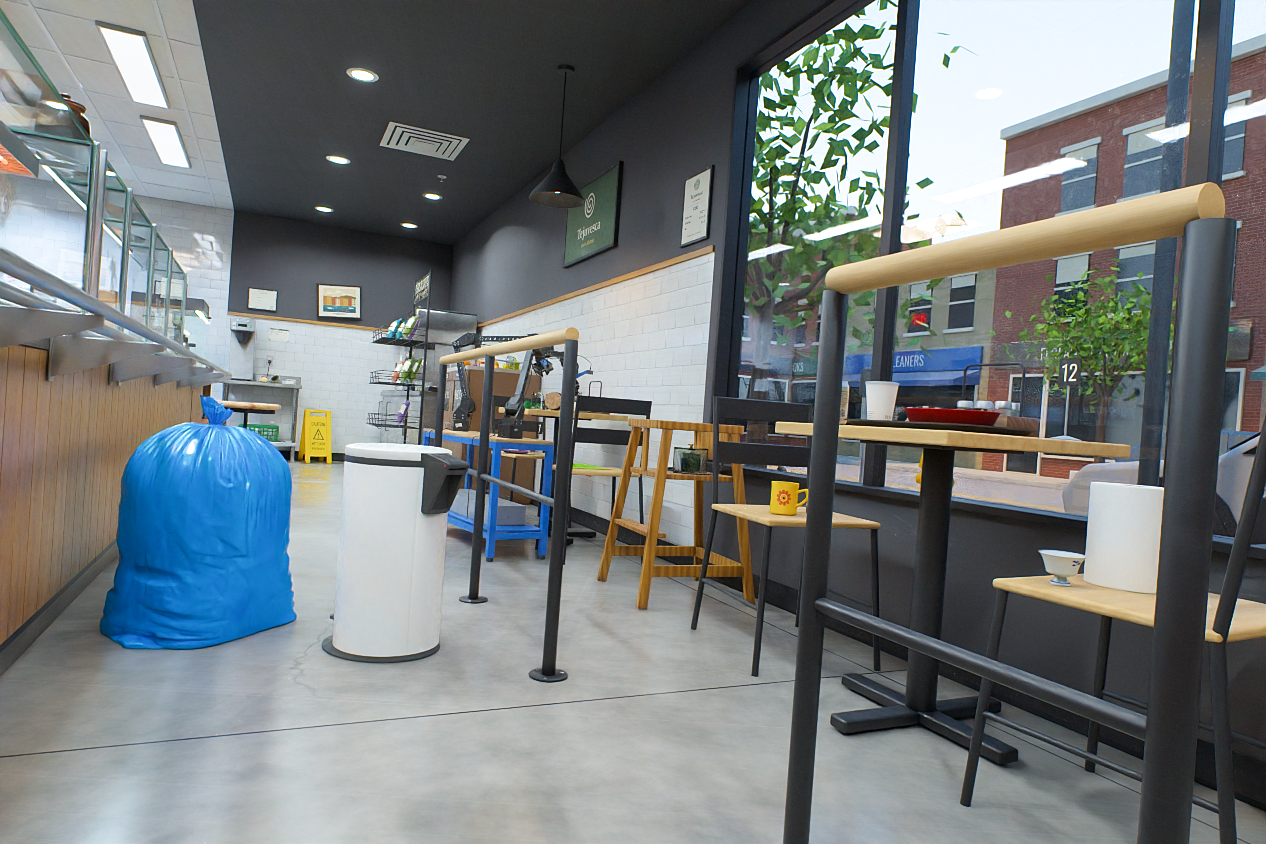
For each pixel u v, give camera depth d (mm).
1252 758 1642
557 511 2120
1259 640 1648
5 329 1216
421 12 3976
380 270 9256
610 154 5119
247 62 4724
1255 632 1251
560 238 5933
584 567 3728
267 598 2364
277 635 2332
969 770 1543
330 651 2193
